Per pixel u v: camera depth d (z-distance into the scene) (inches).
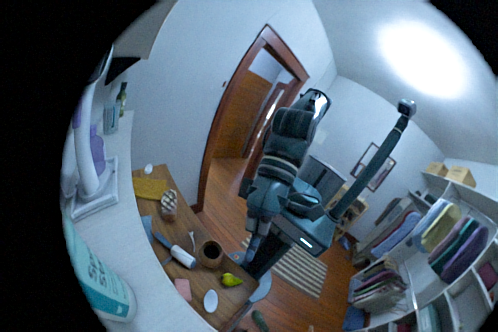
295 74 48.91
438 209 34.86
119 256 2.05
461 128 23.06
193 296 11.64
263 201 6.21
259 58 66.40
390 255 57.39
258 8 11.21
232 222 65.99
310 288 55.48
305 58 43.45
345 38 31.94
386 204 88.80
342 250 94.01
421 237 40.71
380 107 71.98
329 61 56.43
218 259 17.04
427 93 29.53
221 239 54.46
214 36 13.58
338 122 88.89
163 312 2.16
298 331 33.90
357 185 19.28
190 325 2.56
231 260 20.49
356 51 38.23
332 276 68.21
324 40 38.22
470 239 12.22
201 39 11.98
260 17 14.90
